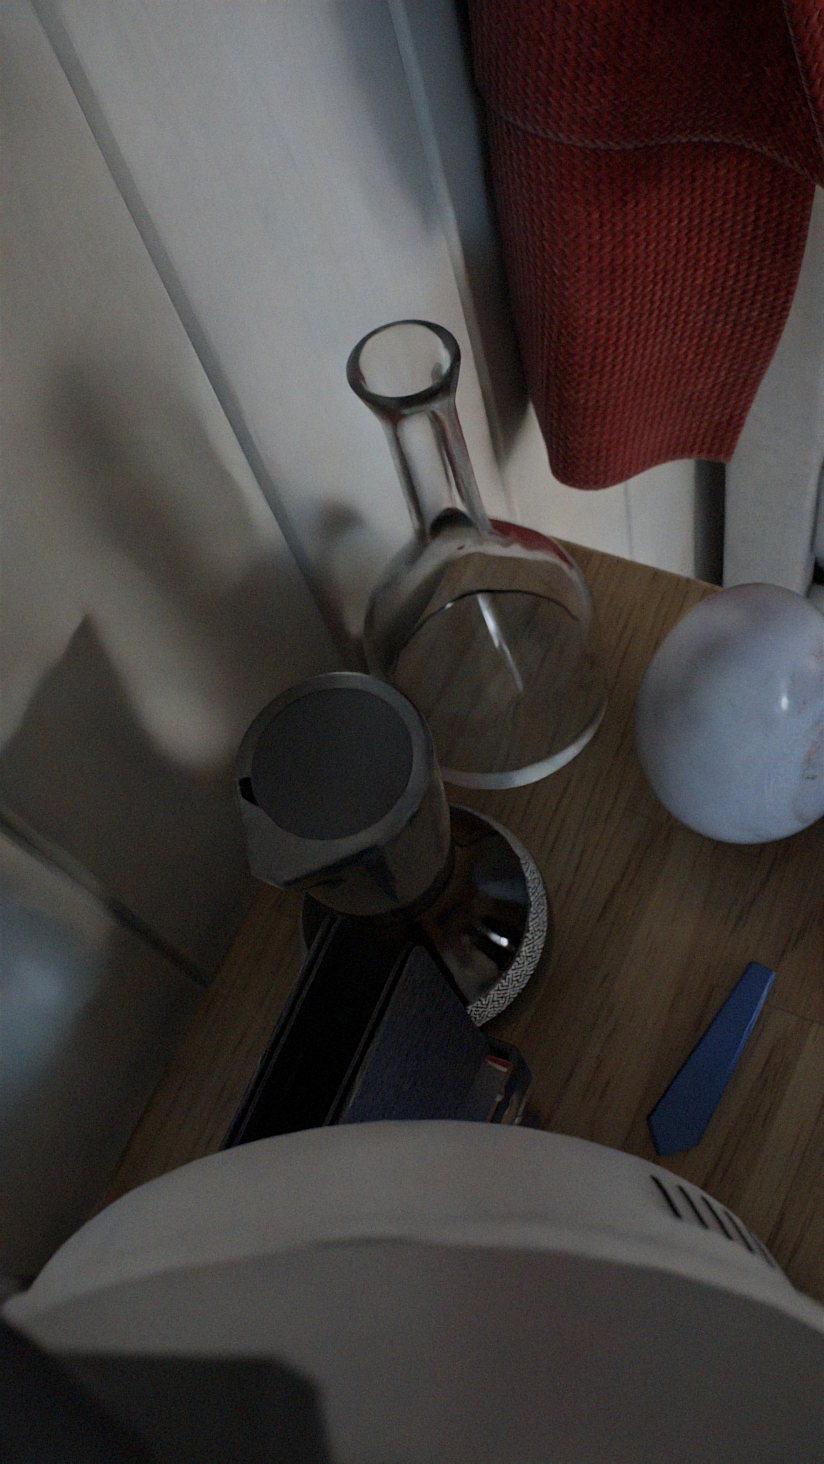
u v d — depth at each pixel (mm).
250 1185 97
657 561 783
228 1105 346
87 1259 93
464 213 379
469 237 388
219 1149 167
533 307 403
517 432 486
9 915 283
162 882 344
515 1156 101
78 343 241
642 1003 340
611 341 400
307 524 356
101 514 268
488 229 400
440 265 378
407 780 237
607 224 358
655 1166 109
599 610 397
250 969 364
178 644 314
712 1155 317
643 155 336
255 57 256
